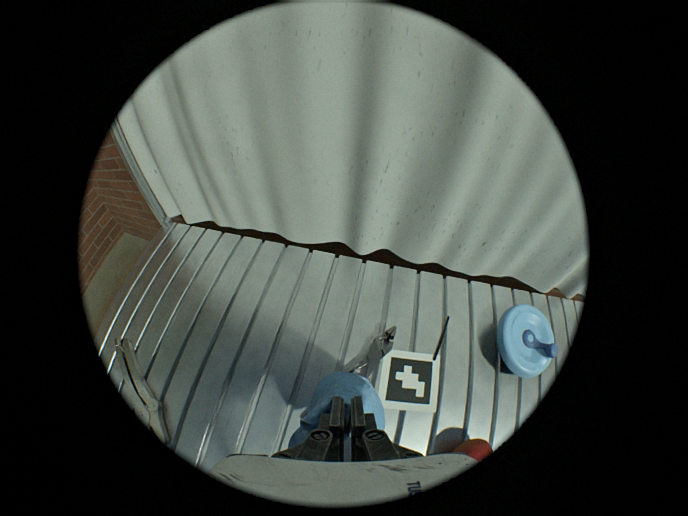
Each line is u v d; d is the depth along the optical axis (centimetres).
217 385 31.9
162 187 48.9
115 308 39.1
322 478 5.3
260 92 27.3
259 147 35.2
